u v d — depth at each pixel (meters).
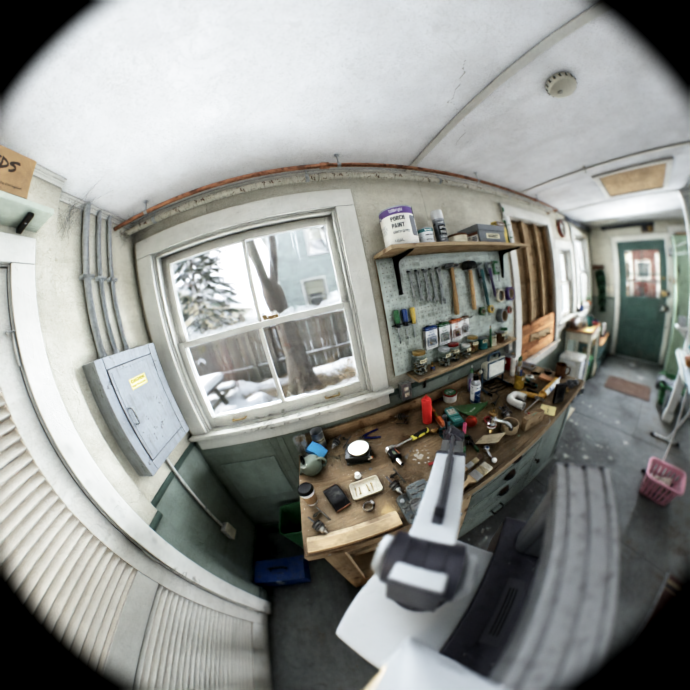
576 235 1.610
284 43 0.146
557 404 0.724
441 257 1.032
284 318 0.939
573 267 1.580
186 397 0.814
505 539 0.233
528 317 1.461
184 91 0.176
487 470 0.571
